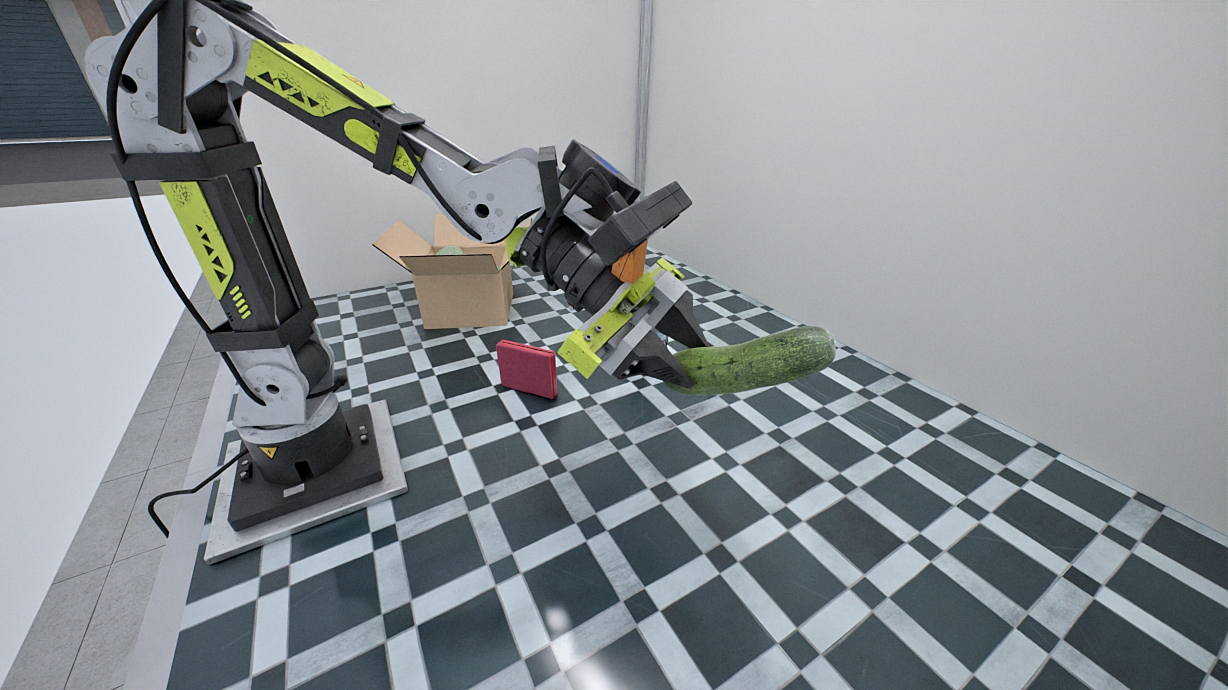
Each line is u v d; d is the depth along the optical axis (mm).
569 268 398
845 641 386
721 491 525
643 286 395
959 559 454
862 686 358
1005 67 540
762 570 441
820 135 762
